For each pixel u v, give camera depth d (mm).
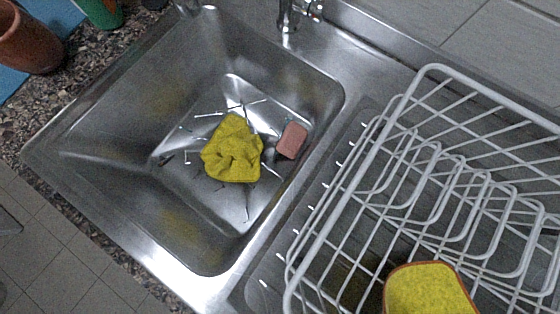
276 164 456
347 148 293
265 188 443
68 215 263
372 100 306
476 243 263
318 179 282
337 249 237
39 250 1074
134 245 252
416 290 225
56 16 338
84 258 1067
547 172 281
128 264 249
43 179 271
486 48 259
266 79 442
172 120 455
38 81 311
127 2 351
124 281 1042
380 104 305
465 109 304
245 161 432
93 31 335
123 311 1009
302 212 271
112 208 263
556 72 238
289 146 430
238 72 495
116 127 351
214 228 410
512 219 271
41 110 299
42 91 307
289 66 358
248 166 451
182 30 352
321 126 421
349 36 333
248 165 439
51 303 1015
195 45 393
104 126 332
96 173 307
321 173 284
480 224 266
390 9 288
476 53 269
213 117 483
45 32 283
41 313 1004
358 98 307
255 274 252
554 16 204
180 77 406
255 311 242
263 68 414
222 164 425
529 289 248
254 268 252
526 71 254
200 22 370
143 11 347
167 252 251
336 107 338
